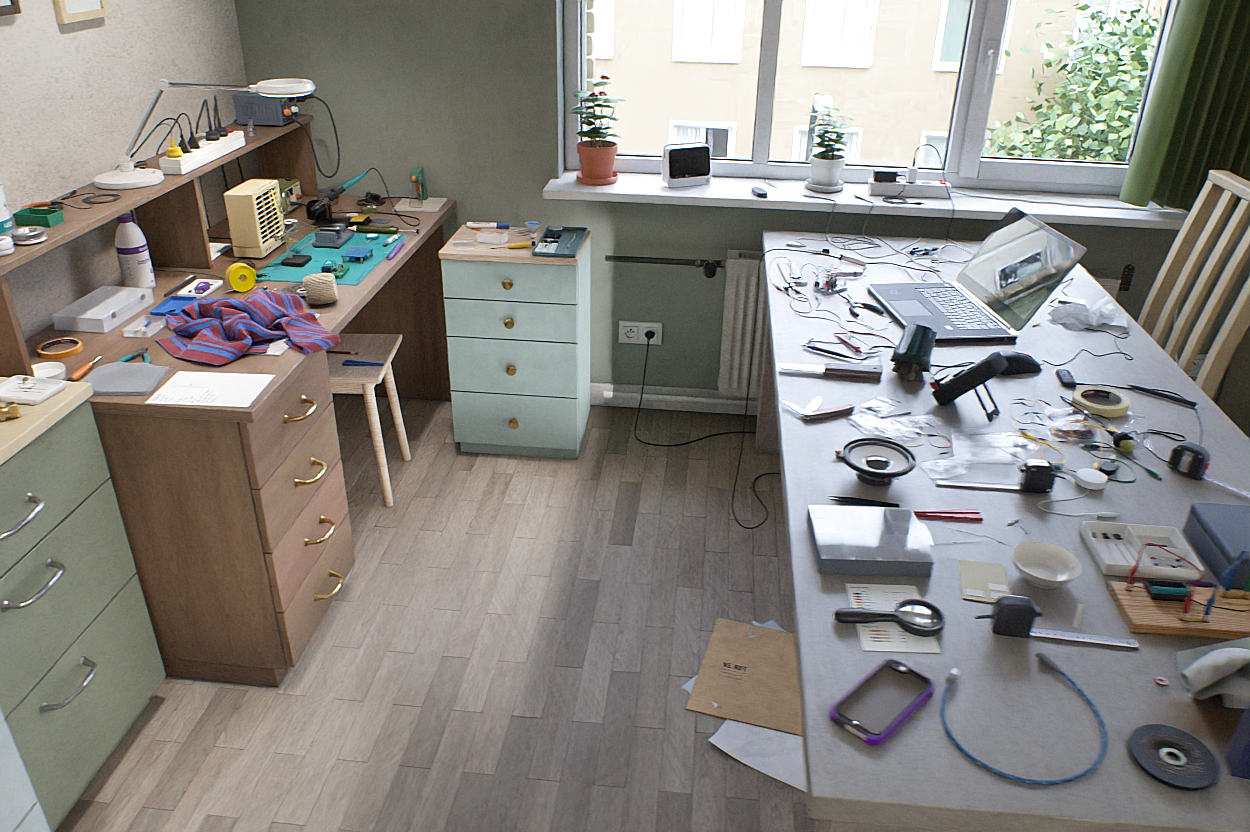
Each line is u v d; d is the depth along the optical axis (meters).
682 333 3.426
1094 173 3.120
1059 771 1.126
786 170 3.241
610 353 3.492
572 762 2.080
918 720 1.196
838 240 2.954
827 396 1.998
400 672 2.315
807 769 1.146
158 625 2.193
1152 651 1.314
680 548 2.789
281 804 1.964
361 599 2.556
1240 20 2.697
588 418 3.490
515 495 3.024
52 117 2.240
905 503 1.639
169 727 2.141
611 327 3.443
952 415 1.932
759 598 2.591
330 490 2.367
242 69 3.125
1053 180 3.144
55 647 1.787
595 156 3.094
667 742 2.135
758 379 3.335
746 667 2.346
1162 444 1.841
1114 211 2.993
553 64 3.037
